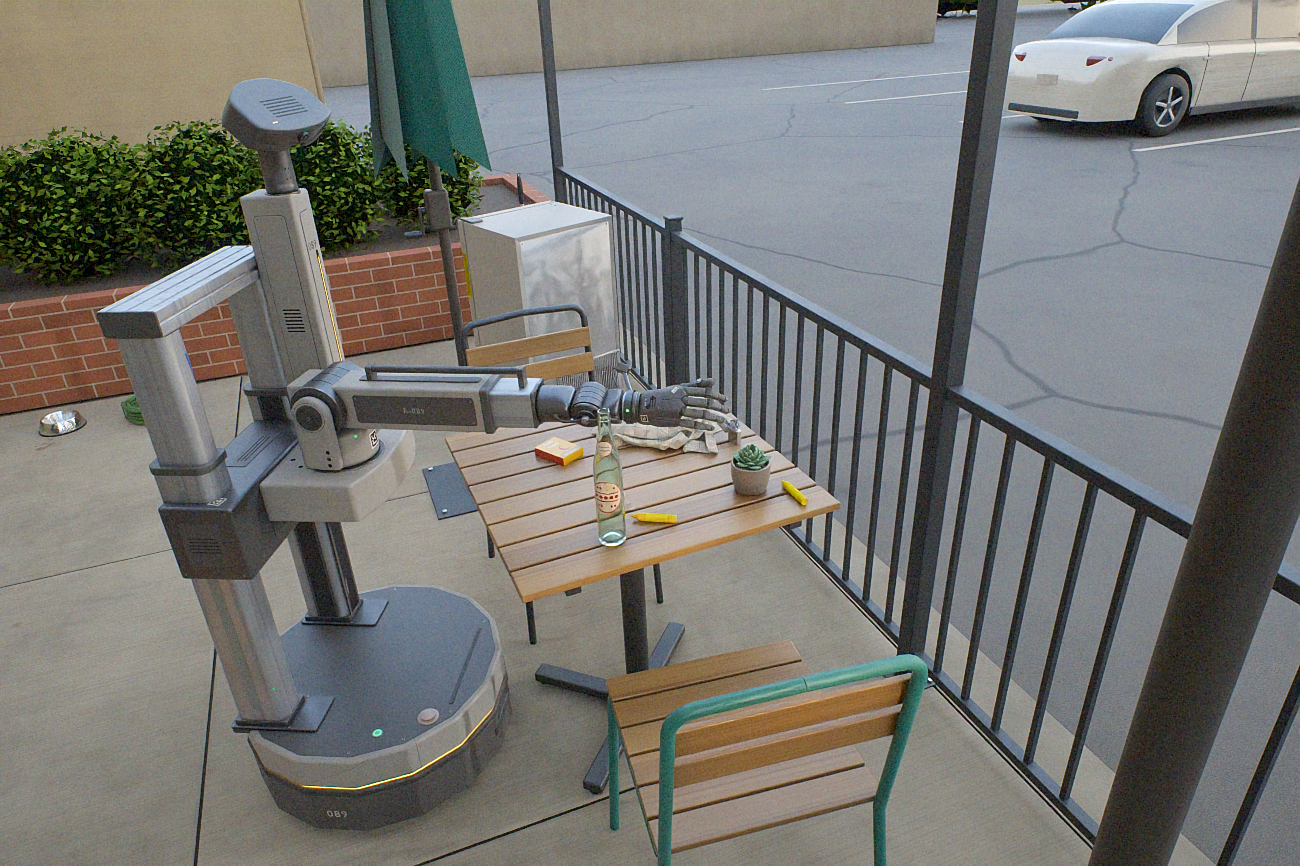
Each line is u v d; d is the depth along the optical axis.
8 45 4.995
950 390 1.839
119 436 3.783
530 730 2.167
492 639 2.109
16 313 3.899
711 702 1.121
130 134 5.398
